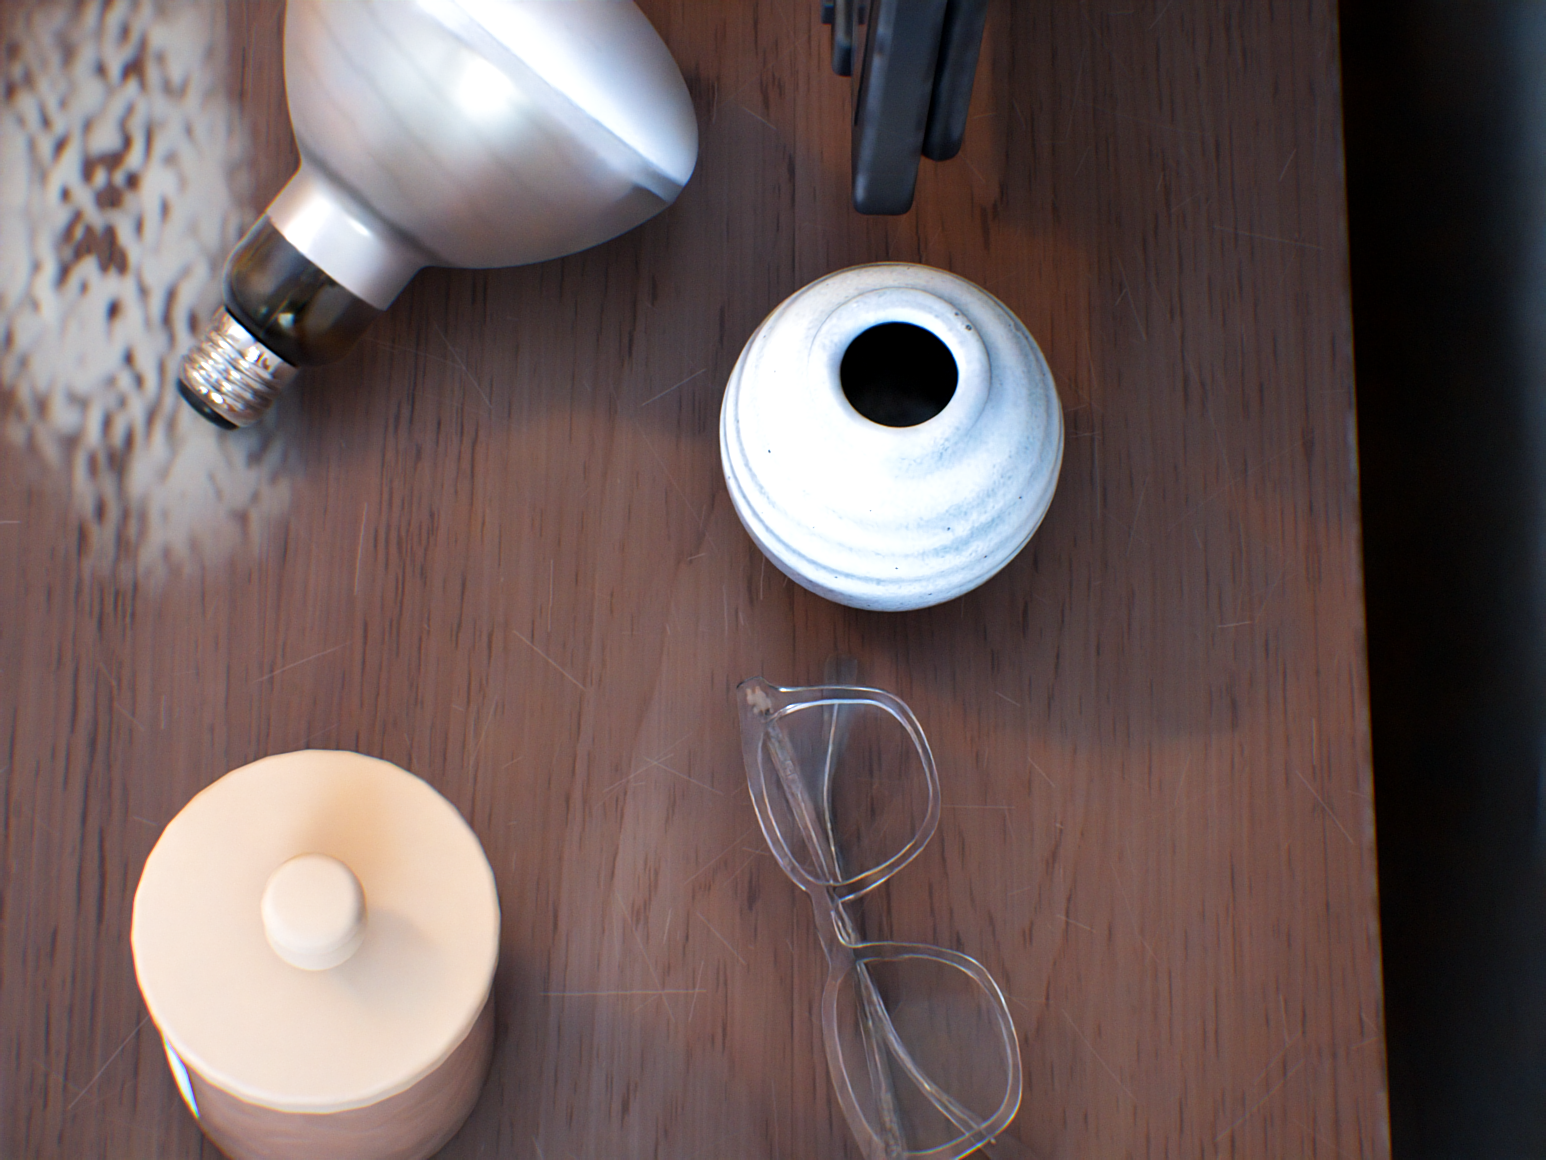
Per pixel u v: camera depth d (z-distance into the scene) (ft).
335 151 3.834
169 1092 3.777
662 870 3.867
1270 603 3.982
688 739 3.910
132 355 4.011
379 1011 3.474
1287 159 4.137
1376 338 5.295
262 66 4.118
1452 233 4.843
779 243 4.082
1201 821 3.907
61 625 3.918
